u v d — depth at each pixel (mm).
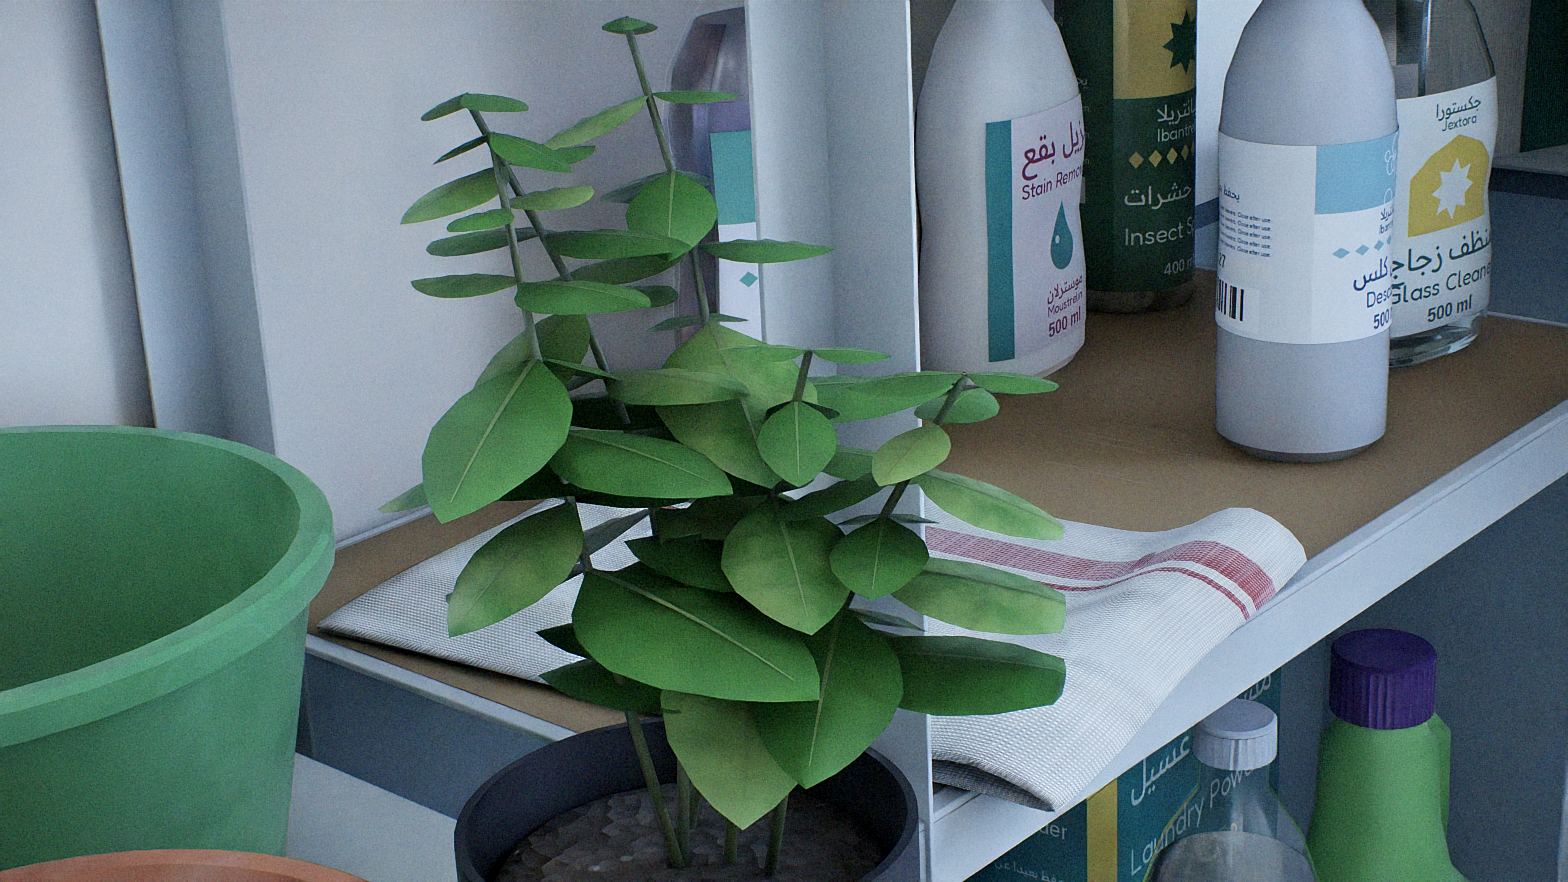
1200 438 983
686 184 539
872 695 498
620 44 1000
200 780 609
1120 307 1153
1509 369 1048
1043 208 1031
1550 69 1203
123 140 813
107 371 839
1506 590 1500
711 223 530
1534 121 1208
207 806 615
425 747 989
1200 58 1346
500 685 788
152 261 831
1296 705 1586
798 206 636
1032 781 694
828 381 552
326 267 904
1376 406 947
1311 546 868
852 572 487
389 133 915
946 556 860
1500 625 1510
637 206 535
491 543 511
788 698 475
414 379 948
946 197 1016
